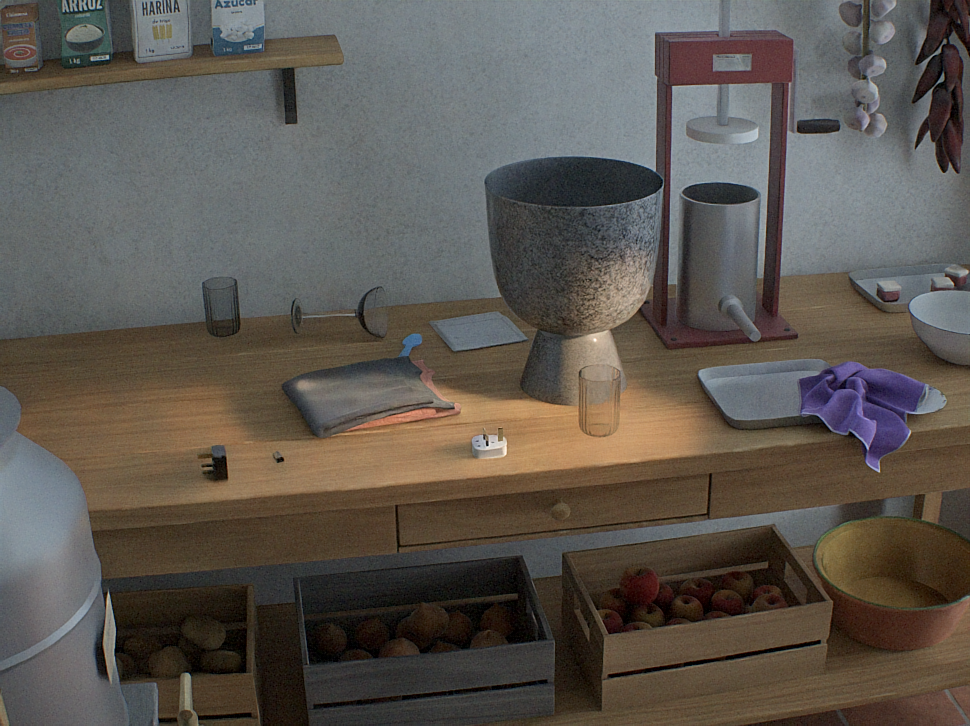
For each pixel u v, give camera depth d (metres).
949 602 2.858
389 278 2.802
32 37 2.380
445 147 2.710
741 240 2.554
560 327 2.301
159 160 2.630
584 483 2.204
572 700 2.633
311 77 2.612
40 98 2.542
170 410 2.396
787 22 2.707
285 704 2.638
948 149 2.736
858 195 2.885
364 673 2.488
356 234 2.754
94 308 2.729
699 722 2.557
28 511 1.453
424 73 2.643
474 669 2.521
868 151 2.847
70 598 1.490
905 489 2.370
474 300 2.819
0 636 1.410
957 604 2.645
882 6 2.601
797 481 2.325
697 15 2.675
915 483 2.368
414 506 2.230
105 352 2.629
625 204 2.193
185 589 2.696
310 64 2.420
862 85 2.656
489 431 2.301
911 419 2.300
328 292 2.794
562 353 2.365
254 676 2.478
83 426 2.347
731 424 2.292
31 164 2.591
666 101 2.468
